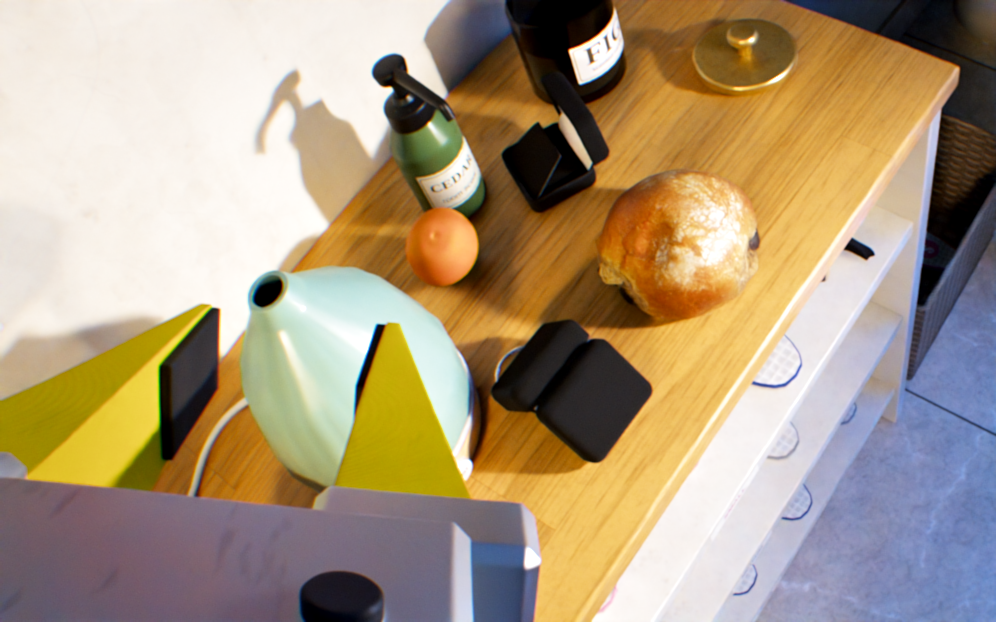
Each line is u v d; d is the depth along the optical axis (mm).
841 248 642
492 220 642
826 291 832
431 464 108
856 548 1190
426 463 108
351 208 653
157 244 507
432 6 632
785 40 688
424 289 620
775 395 791
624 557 544
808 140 663
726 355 592
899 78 688
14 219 411
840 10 1300
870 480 1227
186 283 544
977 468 1230
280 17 512
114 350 117
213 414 584
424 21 633
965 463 1233
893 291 984
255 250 591
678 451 566
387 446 109
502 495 556
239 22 485
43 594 51
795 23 715
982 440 1246
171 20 442
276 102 546
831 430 963
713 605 890
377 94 630
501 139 674
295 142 579
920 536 1194
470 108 689
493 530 89
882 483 1225
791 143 662
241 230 571
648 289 573
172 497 66
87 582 53
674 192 569
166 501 65
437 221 582
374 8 582
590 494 556
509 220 641
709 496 756
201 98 488
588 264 623
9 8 368
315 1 531
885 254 847
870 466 1235
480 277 622
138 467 114
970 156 1266
